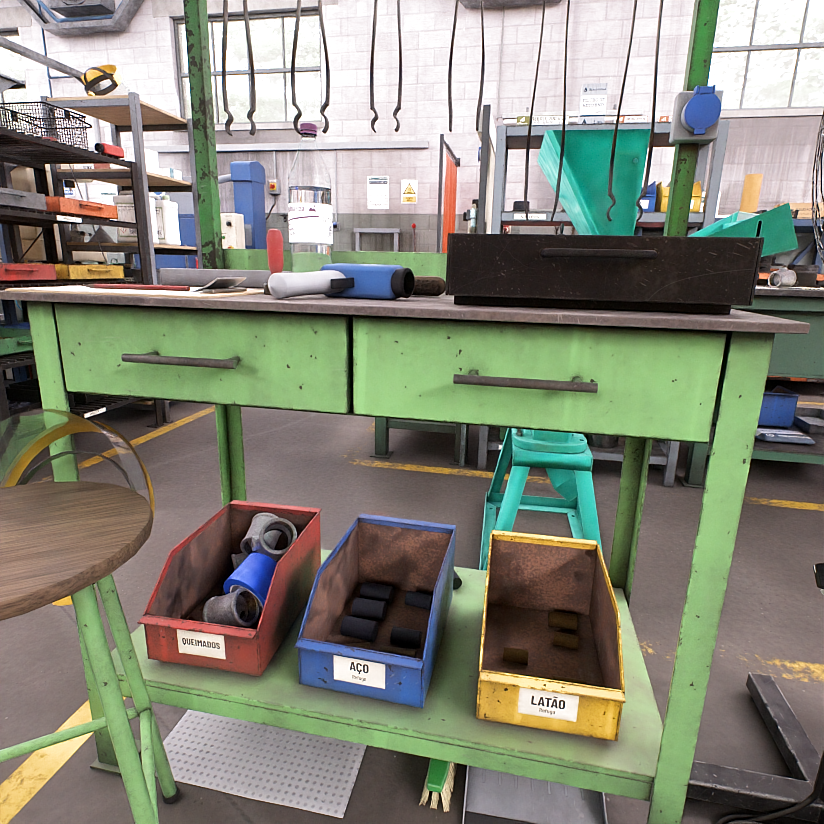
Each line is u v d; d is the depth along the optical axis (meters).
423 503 2.165
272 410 3.485
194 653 0.949
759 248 0.602
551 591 1.121
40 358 0.811
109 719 0.615
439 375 0.691
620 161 1.372
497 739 0.837
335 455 2.687
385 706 0.895
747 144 4.616
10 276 2.215
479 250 0.657
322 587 0.986
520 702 0.837
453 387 0.691
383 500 2.183
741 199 4.605
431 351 0.685
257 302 0.687
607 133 1.341
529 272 0.653
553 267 0.647
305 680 0.917
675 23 4.512
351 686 0.899
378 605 1.079
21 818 0.909
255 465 2.527
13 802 0.934
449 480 2.407
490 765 0.835
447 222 4.708
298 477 2.397
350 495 2.223
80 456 2.584
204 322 0.739
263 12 5.187
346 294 0.798
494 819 0.920
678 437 0.650
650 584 1.641
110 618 0.778
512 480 1.509
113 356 0.782
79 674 1.227
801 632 1.437
